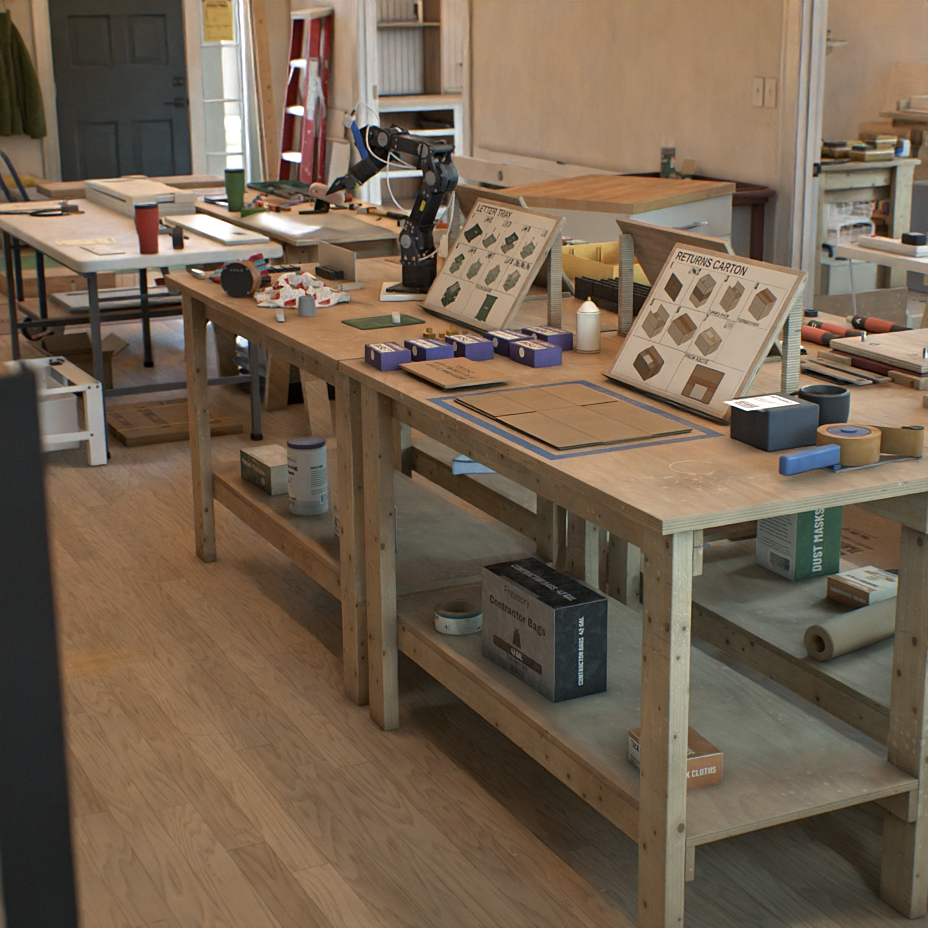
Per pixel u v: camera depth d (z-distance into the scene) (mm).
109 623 4683
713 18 7470
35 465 766
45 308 7968
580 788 3205
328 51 11384
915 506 2970
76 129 11587
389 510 3850
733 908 3207
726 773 3116
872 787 3057
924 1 11633
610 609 3940
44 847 812
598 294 4453
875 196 7521
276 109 12155
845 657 3646
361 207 7064
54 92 11451
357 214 6963
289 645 4510
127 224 6872
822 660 3615
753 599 3994
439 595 4042
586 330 3868
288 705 4133
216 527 5508
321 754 3867
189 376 5058
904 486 2867
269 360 6899
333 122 11507
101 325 8853
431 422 3610
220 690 4226
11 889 810
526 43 9010
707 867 3356
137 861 3404
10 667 783
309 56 11318
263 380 7222
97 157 11689
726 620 3875
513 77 9187
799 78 6981
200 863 3392
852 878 3311
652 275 4066
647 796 2902
